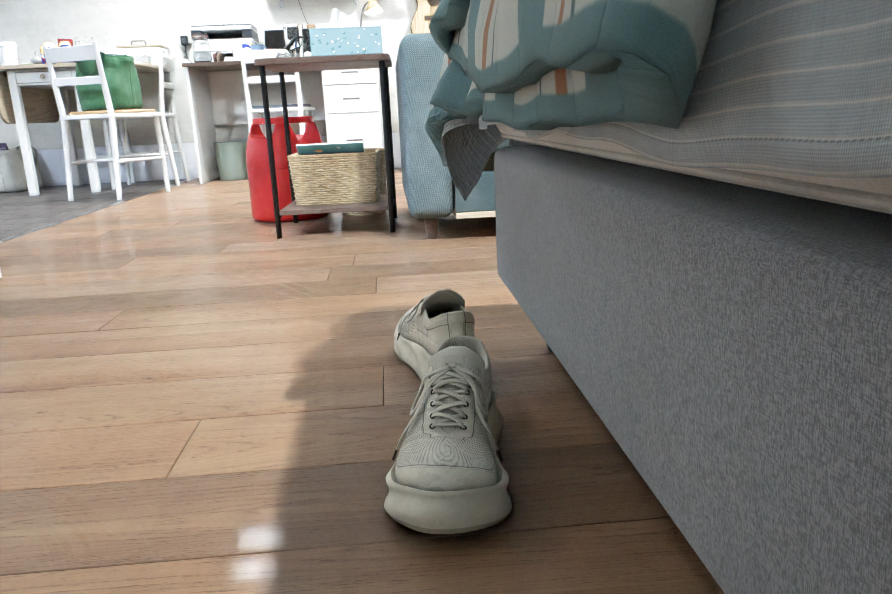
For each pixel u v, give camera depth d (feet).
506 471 2.566
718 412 1.280
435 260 6.299
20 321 4.914
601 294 1.963
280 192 8.966
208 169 15.950
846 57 0.784
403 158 8.148
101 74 12.311
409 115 6.898
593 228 2.000
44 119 15.715
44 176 16.829
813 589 1.011
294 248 7.204
